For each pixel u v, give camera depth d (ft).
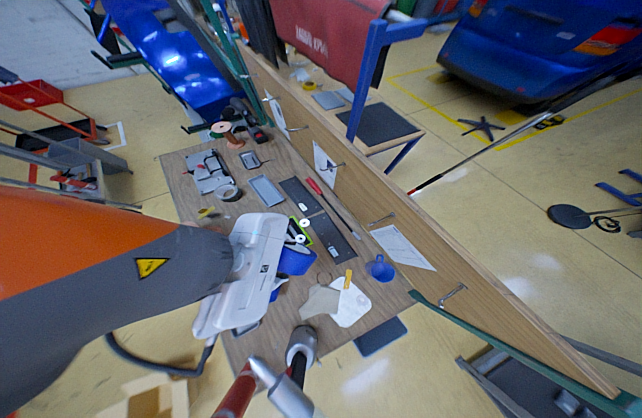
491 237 5.000
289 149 2.980
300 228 2.308
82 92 8.465
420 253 1.136
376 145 3.093
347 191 1.667
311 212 2.415
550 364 0.727
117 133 7.113
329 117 3.452
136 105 7.961
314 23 1.990
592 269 4.584
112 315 0.318
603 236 4.990
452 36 6.503
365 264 2.104
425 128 7.118
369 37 1.206
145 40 2.394
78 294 0.272
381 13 1.367
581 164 6.201
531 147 6.594
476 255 4.771
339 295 1.938
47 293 0.247
